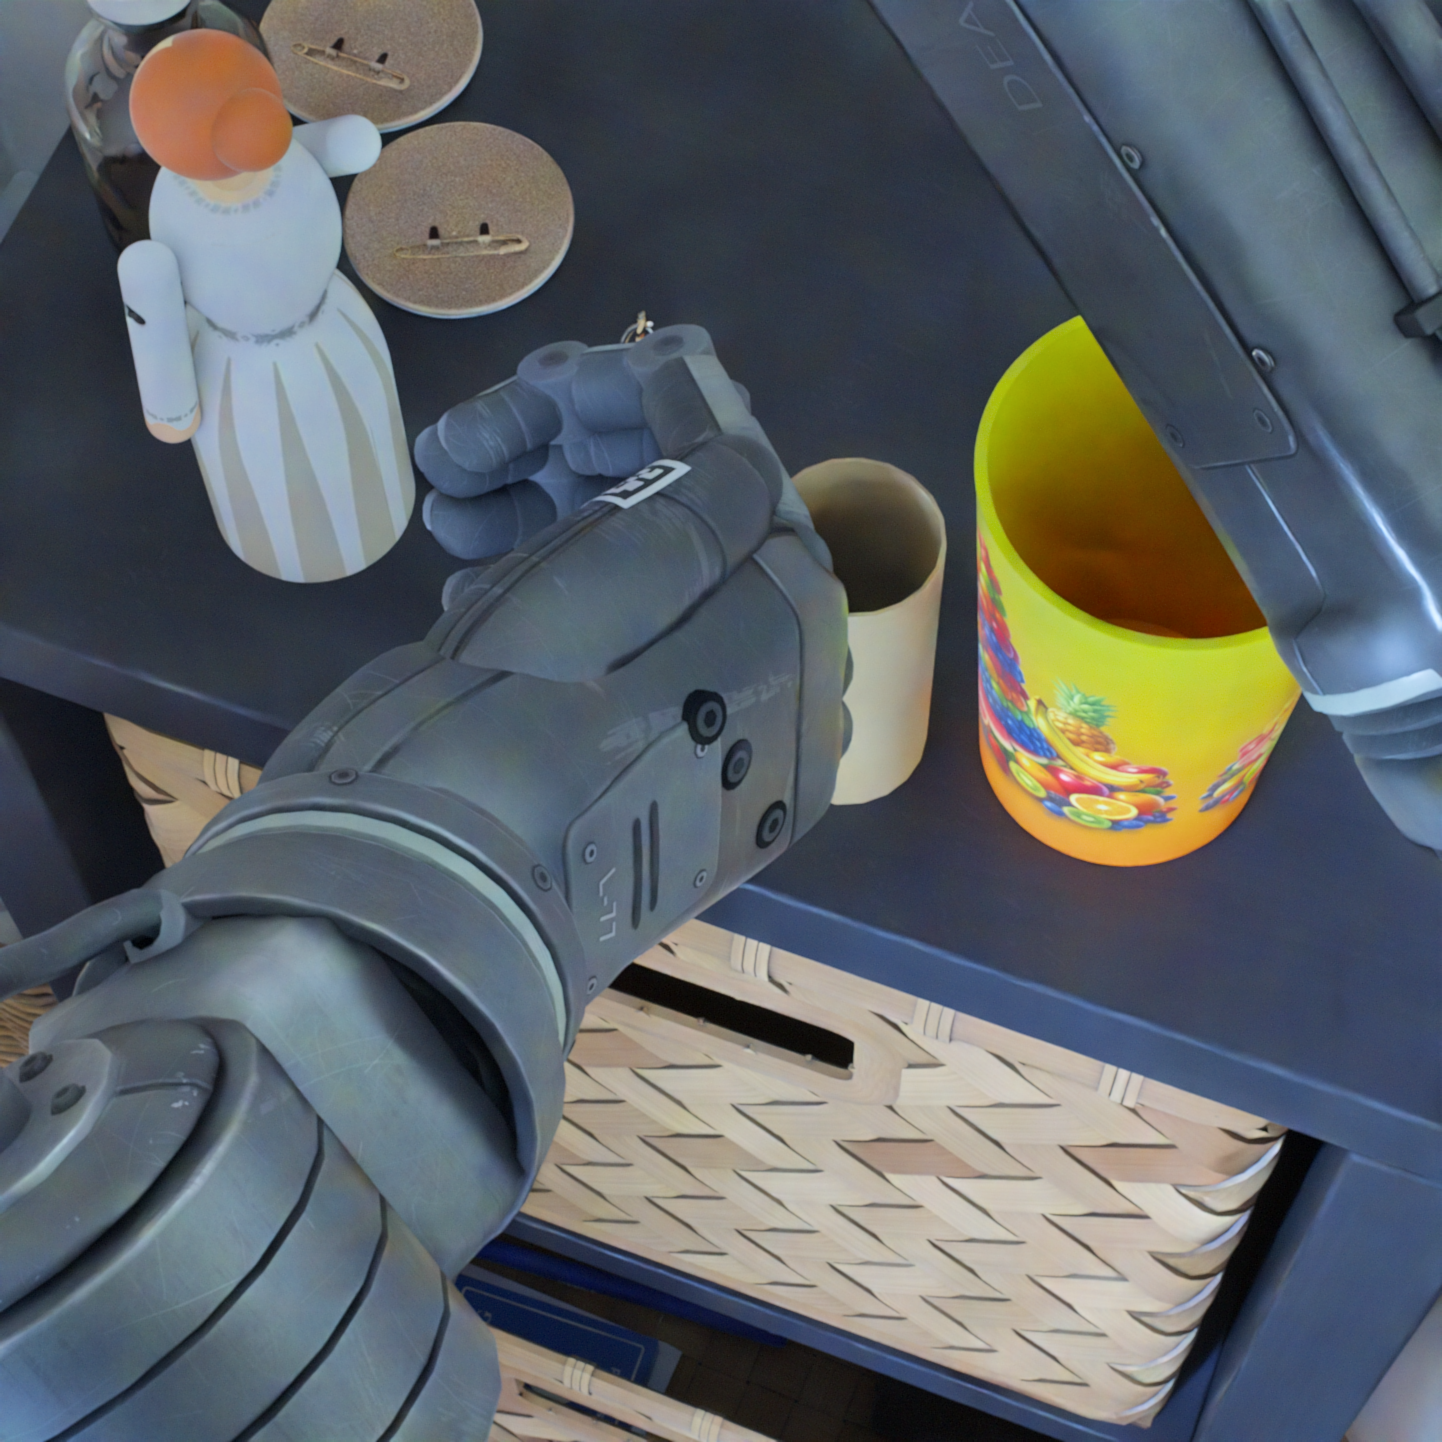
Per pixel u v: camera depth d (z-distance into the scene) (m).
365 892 0.418
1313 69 0.430
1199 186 0.433
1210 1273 0.909
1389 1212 0.770
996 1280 0.964
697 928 0.797
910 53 0.472
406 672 0.460
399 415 0.755
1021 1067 0.803
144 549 0.783
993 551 0.643
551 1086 0.429
